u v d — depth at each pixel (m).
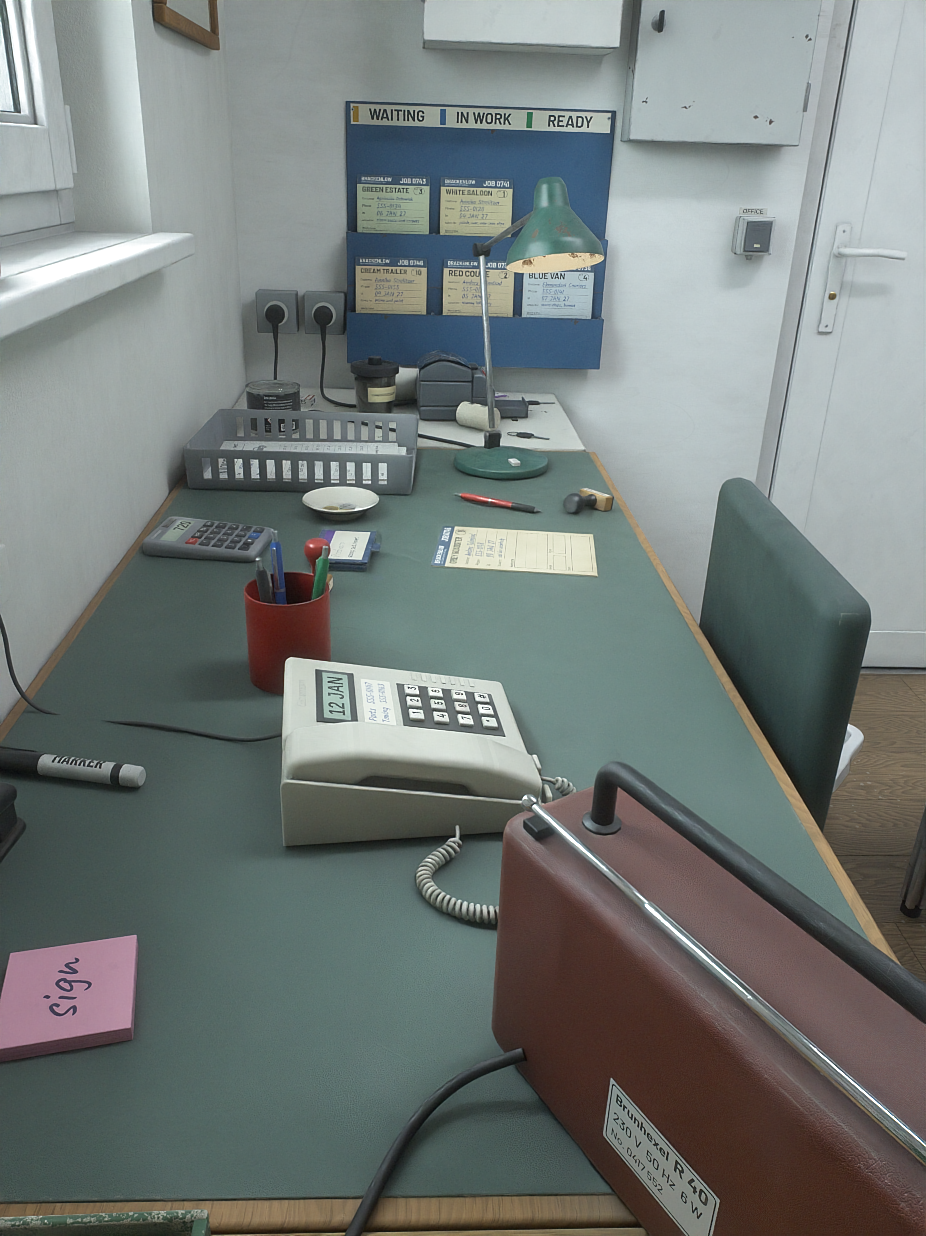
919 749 2.267
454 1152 0.511
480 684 0.904
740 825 0.773
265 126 1.959
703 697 0.956
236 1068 0.554
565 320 2.065
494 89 1.947
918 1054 0.376
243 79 1.923
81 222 1.377
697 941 0.408
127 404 1.276
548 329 2.072
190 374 1.632
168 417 1.489
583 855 0.460
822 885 0.711
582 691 0.960
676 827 0.442
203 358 1.730
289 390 1.755
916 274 2.185
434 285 2.058
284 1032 0.578
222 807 0.773
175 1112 0.527
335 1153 0.509
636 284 2.114
